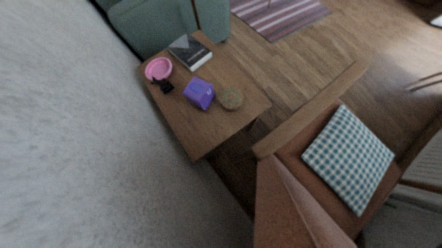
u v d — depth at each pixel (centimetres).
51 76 14.8
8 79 11.2
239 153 90.4
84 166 12.6
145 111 41.4
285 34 119.3
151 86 46.9
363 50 115.5
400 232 55.9
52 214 8.2
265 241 8.5
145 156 26.1
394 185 45.2
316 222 9.6
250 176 86.2
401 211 61.8
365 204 39.5
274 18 126.2
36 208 7.9
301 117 38.9
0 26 14.2
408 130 91.4
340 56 112.7
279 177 18.5
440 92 100.8
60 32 21.6
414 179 63.0
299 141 50.1
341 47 116.1
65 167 10.7
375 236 60.5
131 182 18.1
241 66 61.3
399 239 54.4
